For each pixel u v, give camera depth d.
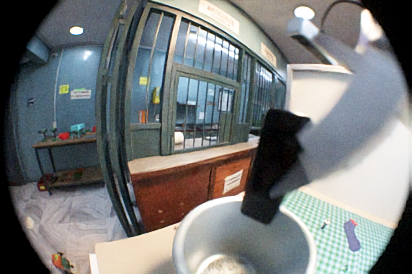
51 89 0.858
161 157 0.816
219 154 0.993
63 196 0.968
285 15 0.747
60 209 0.738
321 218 0.441
